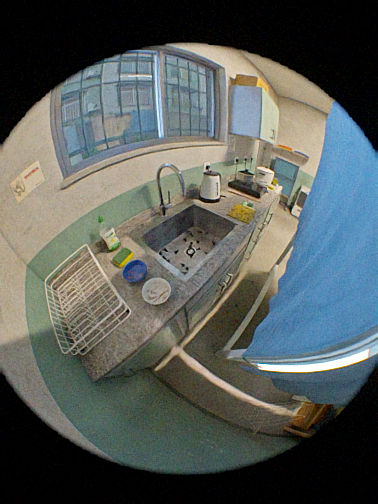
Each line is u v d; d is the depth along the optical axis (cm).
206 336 113.9
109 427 10.1
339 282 12.0
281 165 198.4
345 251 13.6
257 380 79.4
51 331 28.6
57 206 37.5
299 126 105.6
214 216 88.4
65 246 49.8
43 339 21.1
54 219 39.1
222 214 85.5
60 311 40.2
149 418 26.6
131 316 46.3
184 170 83.0
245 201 99.2
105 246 69.5
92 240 62.0
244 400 67.3
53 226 40.1
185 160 77.8
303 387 14.1
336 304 11.1
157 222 81.5
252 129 68.3
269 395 64.6
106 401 22.3
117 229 70.3
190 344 109.6
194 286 54.2
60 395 9.1
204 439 20.7
